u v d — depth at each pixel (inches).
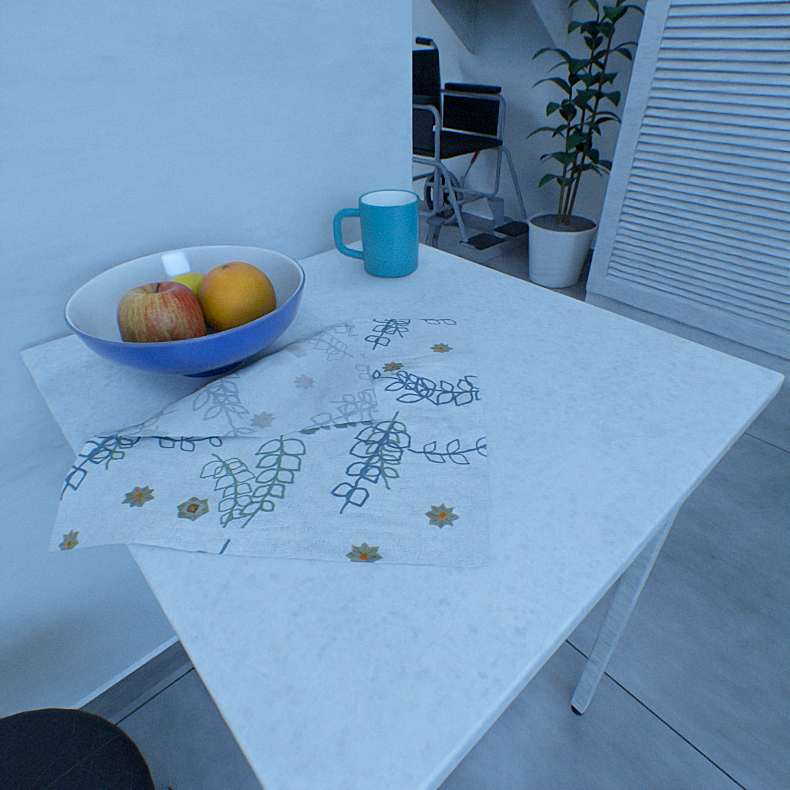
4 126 19.65
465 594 12.29
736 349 69.66
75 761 19.38
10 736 20.20
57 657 31.98
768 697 36.98
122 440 17.03
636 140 67.52
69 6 19.41
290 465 15.89
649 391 18.60
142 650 36.63
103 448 16.69
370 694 10.53
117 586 32.70
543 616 11.80
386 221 25.12
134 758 19.69
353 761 9.59
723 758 34.06
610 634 29.80
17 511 26.37
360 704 10.39
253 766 9.61
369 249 26.44
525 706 36.90
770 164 58.23
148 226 24.65
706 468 15.58
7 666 29.89
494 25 95.12
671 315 73.63
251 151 26.39
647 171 68.38
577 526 13.83
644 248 73.01
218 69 23.73
